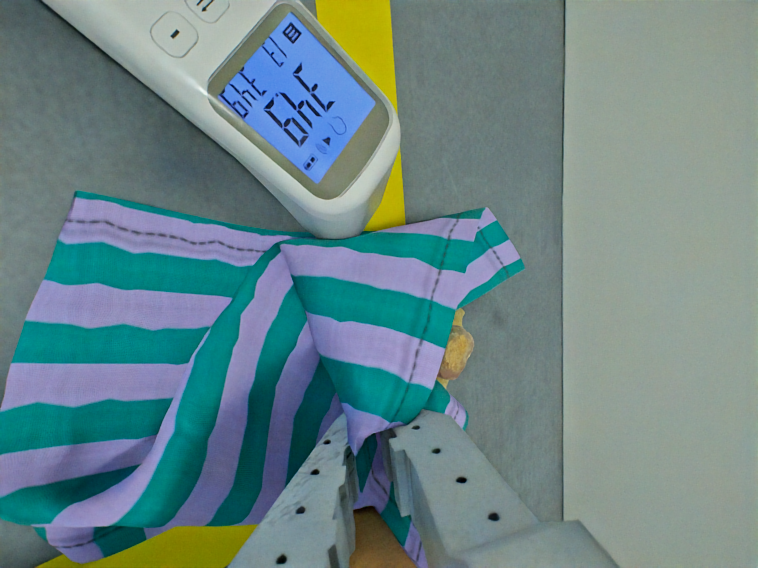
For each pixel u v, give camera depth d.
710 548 0.206
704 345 0.190
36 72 0.096
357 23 0.142
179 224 0.113
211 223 0.119
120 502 0.088
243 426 0.112
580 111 0.213
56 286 0.098
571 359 0.244
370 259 0.110
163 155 0.112
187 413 0.100
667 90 0.182
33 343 0.098
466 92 0.176
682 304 0.194
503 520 0.069
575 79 0.212
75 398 0.103
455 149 0.177
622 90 0.196
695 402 0.198
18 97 0.094
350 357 0.101
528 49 0.197
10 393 0.095
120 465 0.103
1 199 0.095
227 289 0.125
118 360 0.109
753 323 0.175
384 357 0.098
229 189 0.123
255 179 0.128
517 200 0.206
